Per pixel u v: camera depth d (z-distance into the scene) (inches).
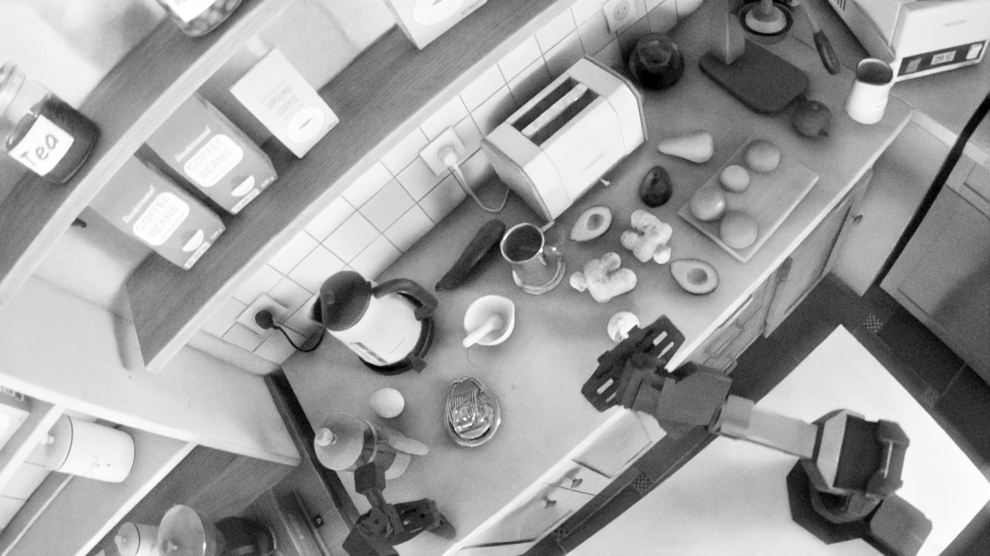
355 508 44.97
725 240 38.06
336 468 34.61
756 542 35.66
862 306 64.79
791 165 39.01
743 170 39.24
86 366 28.03
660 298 39.25
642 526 39.16
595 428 37.03
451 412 38.84
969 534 48.26
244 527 35.56
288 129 29.76
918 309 56.46
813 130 38.56
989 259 41.01
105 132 21.50
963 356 53.03
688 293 38.65
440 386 42.45
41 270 29.39
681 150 42.03
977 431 52.61
